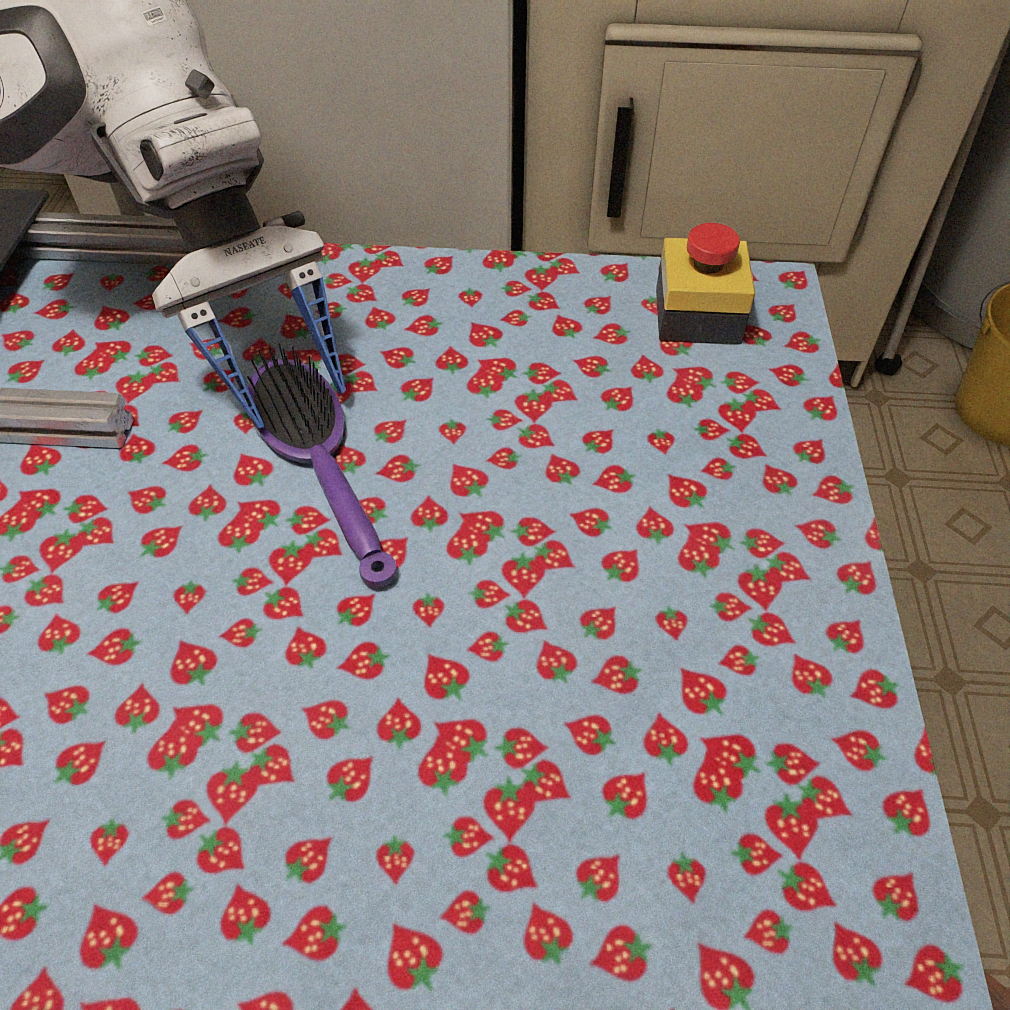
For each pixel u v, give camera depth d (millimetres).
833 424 688
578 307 771
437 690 549
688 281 708
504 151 1524
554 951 460
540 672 557
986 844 1383
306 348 737
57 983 449
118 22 560
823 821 501
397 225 1653
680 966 456
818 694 549
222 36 1403
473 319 760
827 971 455
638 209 1610
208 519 628
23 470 655
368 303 772
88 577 598
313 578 599
